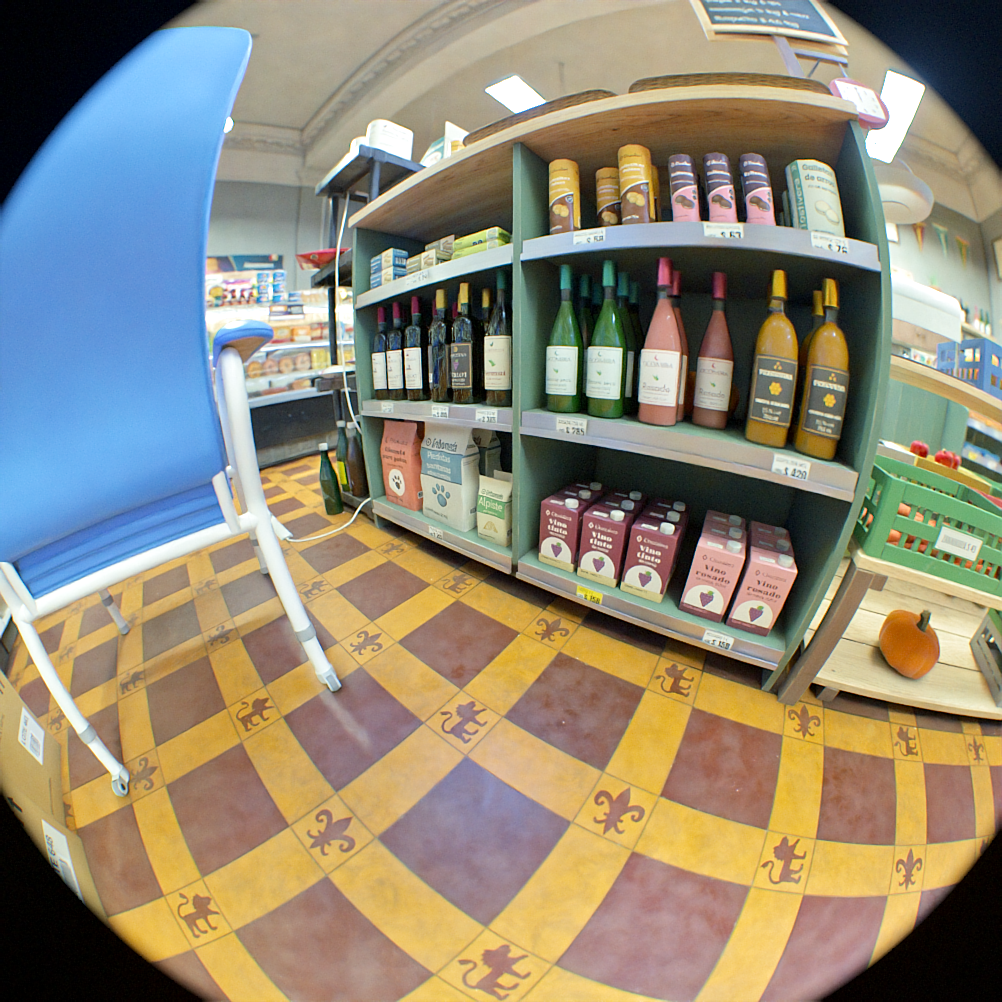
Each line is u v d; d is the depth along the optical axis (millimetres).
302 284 3242
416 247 986
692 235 371
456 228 904
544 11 644
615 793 375
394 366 898
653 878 236
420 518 1008
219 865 164
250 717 438
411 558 1009
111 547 272
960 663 269
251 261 2616
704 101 228
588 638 703
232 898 124
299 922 137
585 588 700
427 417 832
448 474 895
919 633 335
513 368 640
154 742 297
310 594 812
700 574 561
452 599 833
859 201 200
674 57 1095
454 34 930
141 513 311
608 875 253
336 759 408
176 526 363
